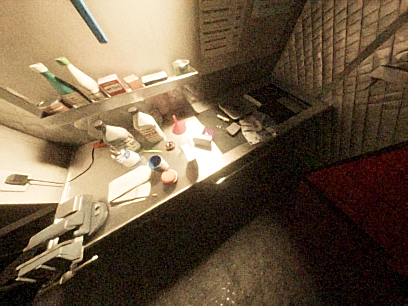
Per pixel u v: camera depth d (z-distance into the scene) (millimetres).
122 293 843
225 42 579
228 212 1117
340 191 1178
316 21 636
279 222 1049
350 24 543
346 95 660
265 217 1077
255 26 594
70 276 292
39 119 367
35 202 406
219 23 500
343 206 1098
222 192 1230
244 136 614
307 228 1012
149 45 443
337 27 581
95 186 494
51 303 830
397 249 904
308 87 809
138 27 390
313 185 1224
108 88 420
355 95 630
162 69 534
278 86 909
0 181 349
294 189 1211
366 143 673
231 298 804
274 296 799
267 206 1130
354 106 651
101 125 395
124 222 398
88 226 372
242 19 534
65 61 331
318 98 784
